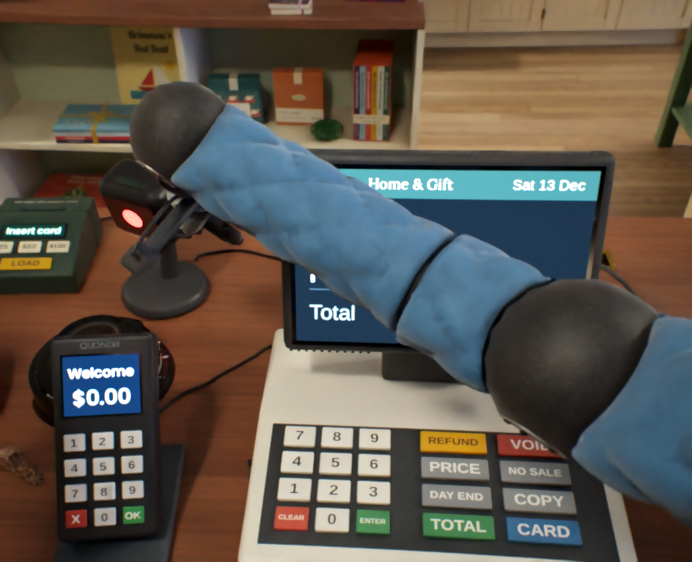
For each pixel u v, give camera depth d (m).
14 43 2.330
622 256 0.966
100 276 0.950
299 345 0.658
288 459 0.652
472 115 3.329
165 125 0.472
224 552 0.641
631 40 3.903
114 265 0.968
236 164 0.457
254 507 0.631
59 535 0.618
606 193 0.594
